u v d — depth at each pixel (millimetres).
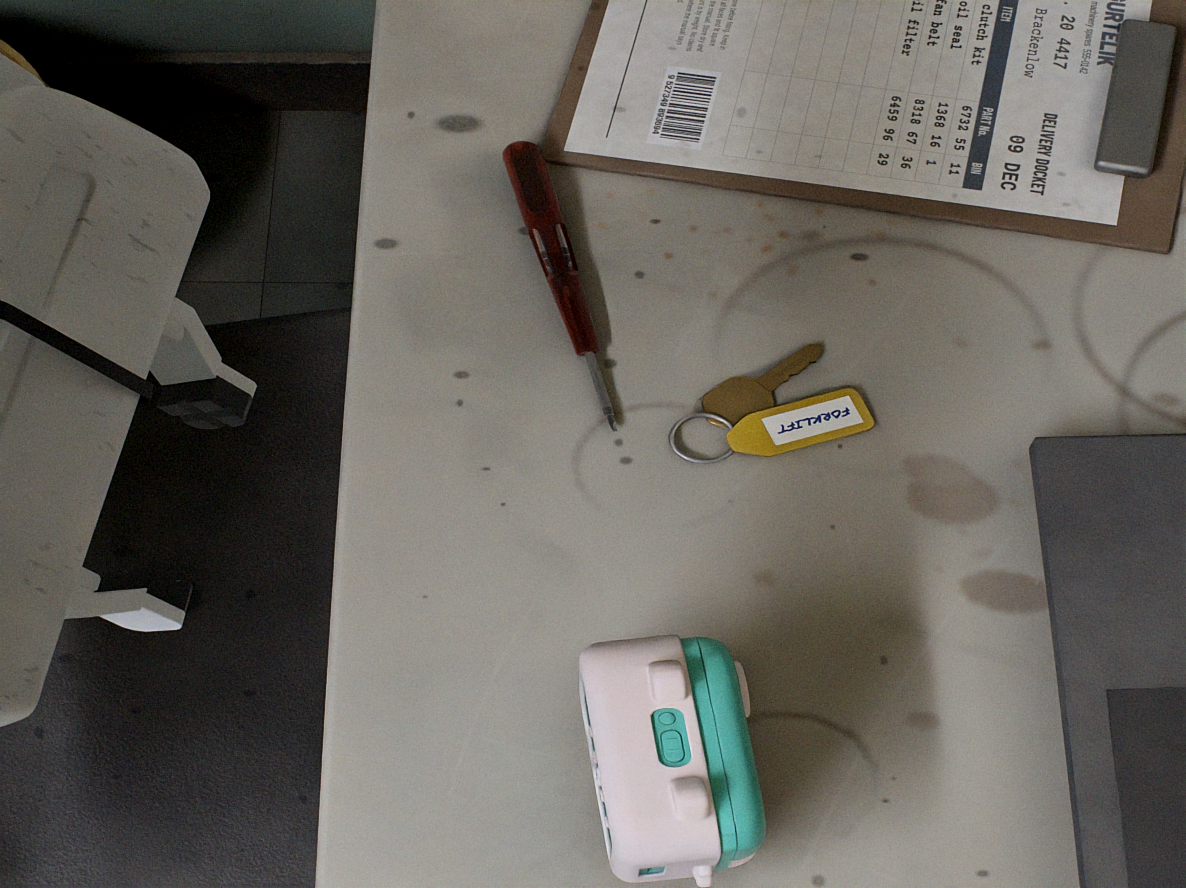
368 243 947
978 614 888
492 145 966
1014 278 945
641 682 778
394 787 858
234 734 1157
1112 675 859
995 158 962
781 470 910
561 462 911
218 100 1787
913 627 886
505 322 934
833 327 935
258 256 1756
